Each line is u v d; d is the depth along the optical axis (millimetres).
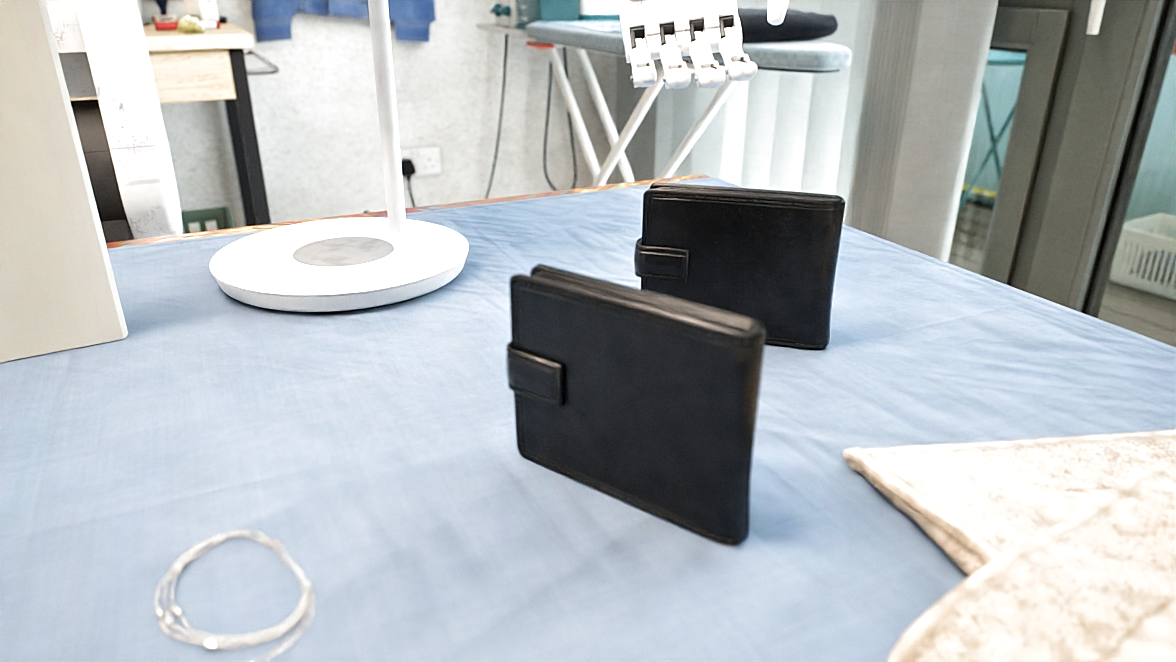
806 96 1908
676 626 287
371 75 2414
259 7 2169
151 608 295
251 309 555
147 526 338
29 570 313
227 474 373
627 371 326
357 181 2510
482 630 285
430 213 776
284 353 491
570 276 346
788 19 1504
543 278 348
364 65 2395
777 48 1423
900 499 339
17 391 447
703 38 541
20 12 427
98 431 408
